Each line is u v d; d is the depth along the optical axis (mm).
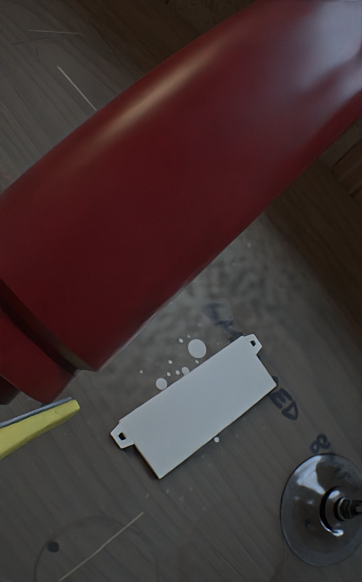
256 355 283
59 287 105
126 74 339
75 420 229
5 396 120
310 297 318
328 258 340
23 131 284
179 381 254
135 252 110
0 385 116
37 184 110
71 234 105
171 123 111
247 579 227
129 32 364
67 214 106
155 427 240
